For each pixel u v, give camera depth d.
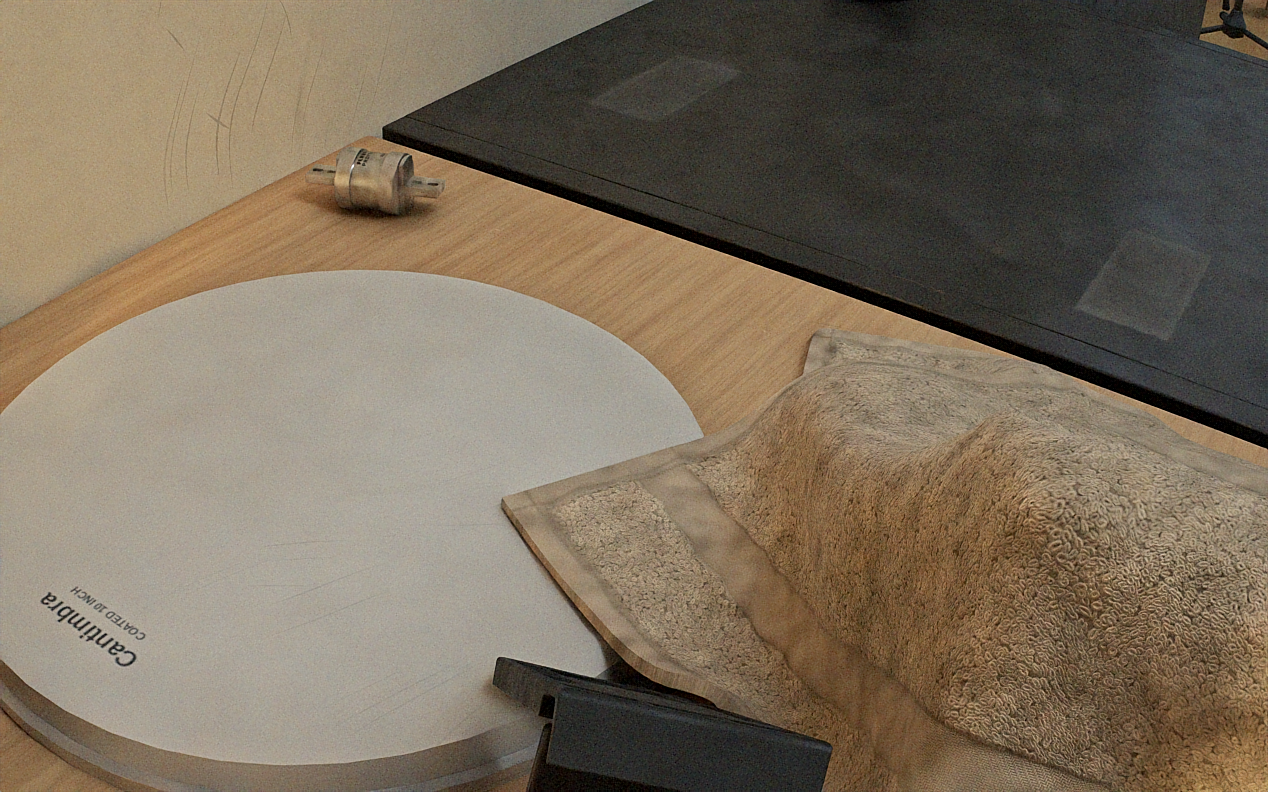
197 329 0.514
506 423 0.474
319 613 0.392
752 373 0.548
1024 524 0.266
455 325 0.524
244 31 0.645
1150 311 0.607
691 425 0.480
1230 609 0.245
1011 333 0.583
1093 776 0.268
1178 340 0.587
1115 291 0.620
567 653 0.385
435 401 0.483
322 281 0.547
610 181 0.686
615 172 0.693
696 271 0.613
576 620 0.396
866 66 0.839
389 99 0.759
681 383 0.540
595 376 0.500
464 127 0.732
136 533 0.415
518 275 0.603
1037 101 0.811
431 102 0.792
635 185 0.682
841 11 0.926
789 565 0.403
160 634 0.379
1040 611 0.263
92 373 0.486
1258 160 0.765
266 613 0.390
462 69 0.806
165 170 0.633
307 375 0.492
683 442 0.470
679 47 0.848
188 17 0.611
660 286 0.601
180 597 0.393
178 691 0.362
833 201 0.679
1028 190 0.704
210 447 0.454
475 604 0.399
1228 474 0.452
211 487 0.436
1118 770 0.266
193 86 0.630
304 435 0.462
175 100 0.623
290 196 0.658
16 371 0.524
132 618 0.384
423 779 0.363
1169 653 0.251
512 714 0.368
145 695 0.359
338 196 0.634
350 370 0.496
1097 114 0.802
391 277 0.552
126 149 0.607
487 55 0.823
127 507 0.425
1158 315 0.604
